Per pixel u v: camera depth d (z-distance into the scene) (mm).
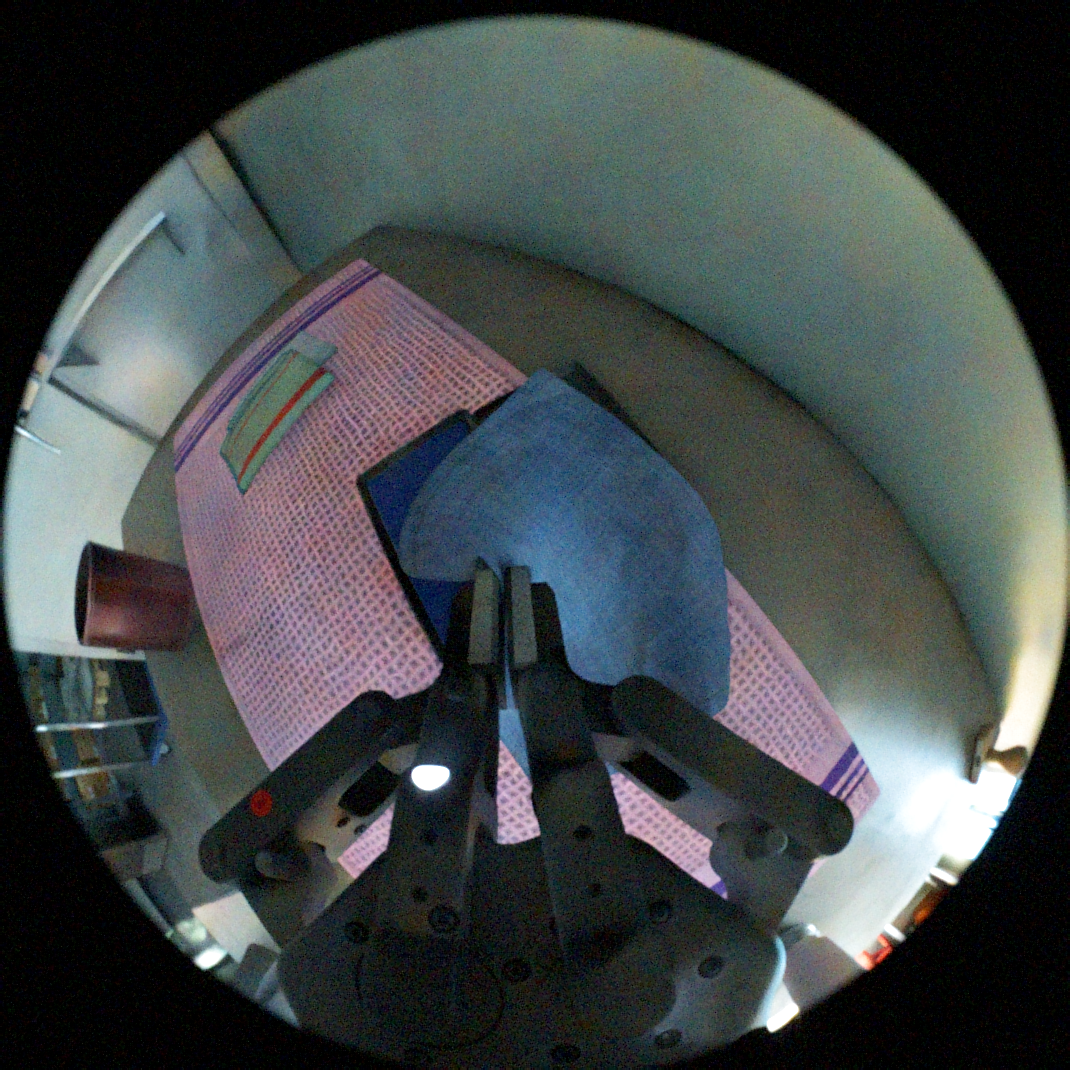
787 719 132
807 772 122
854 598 144
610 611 148
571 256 207
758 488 164
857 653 137
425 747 52
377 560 167
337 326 219
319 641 159
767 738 131
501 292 212
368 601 162
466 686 61
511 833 131
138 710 728
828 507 158
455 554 101
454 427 164
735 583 151
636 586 149
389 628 159
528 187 159
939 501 116
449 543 103
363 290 229
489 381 187
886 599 141
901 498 147
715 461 169
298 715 150
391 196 223
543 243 209
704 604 134
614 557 147
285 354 204
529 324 201
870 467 159
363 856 128
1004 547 71
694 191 103
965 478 88
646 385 183
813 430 170
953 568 125
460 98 85
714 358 186
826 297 104
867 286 78
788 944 72
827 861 102
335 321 221
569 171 131
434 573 108
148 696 741
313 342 210
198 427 217
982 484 76
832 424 166
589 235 178
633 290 203
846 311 100
